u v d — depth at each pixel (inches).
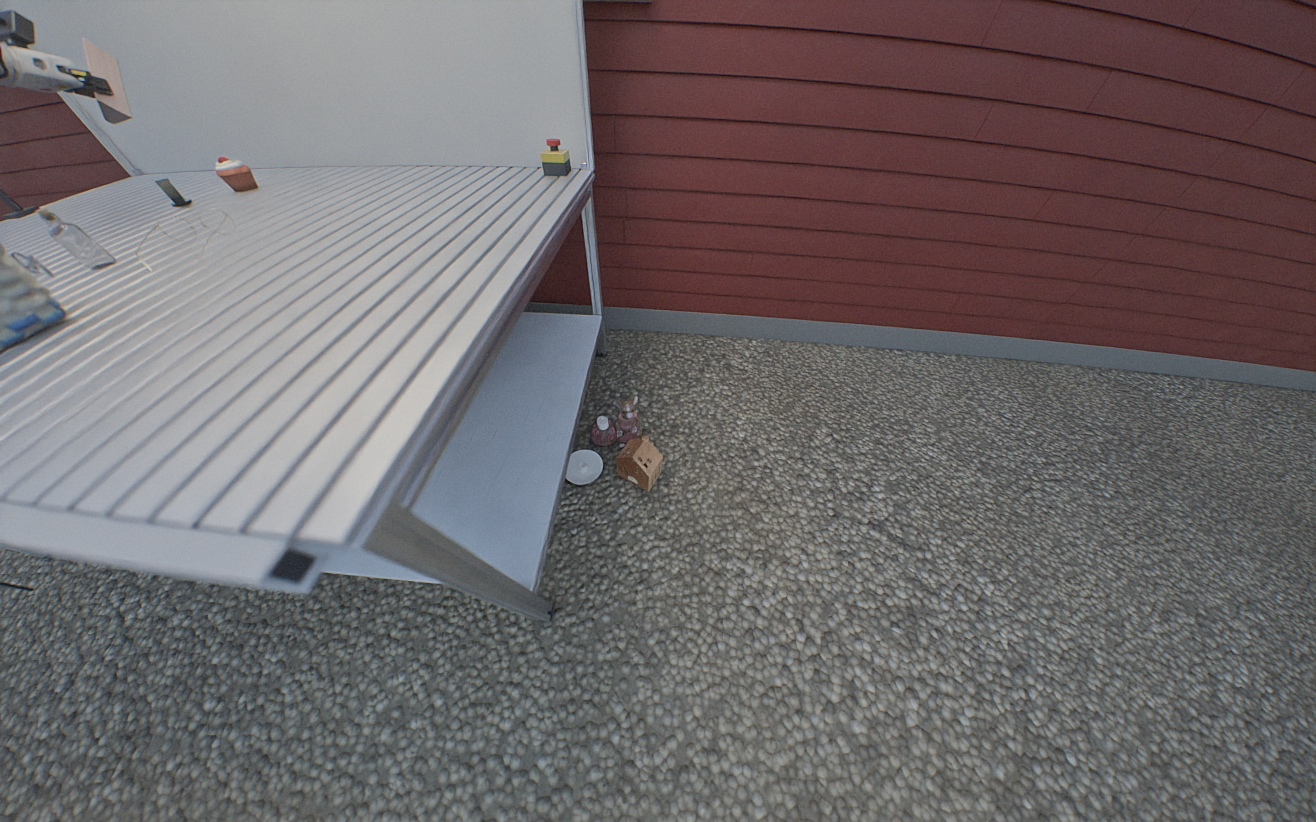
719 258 51.58
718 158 41.26
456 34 28.31
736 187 43.45
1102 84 31.63
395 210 26.19
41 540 8.07
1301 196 35.41
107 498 8.92
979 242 45.83
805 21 31.00
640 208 46.55
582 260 53.42
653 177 43.34
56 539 8.12
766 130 38.51
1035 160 37.76
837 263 50.62
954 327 57.50
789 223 46.45
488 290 17.49
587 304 60.06
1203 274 45.37
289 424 11.25
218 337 14.33
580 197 31.22
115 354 13.42
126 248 21.47
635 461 36.21
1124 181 37.98
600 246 51.58
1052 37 29.57
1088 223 42.15
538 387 39.56
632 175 43.34
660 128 39.18
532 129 33.95
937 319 56.69
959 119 35.68
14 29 17.35
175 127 33.74
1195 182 36.84
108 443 10.23
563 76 30.49
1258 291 45.89
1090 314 52.84
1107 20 28.06
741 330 61.91
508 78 30.72
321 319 15.39
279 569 8.50
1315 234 38.28
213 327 14.85
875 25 30.68
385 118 33.43
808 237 47.92
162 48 28.33
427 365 13.28
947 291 52.57
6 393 11.66
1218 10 25.75
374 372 13.01
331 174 34.55
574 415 36.72
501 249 21.12
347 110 32.88
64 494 8.91
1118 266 46.24
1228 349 54.80
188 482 9.59
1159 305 50.00
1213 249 42.46
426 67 30.16
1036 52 30.51
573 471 41.64
